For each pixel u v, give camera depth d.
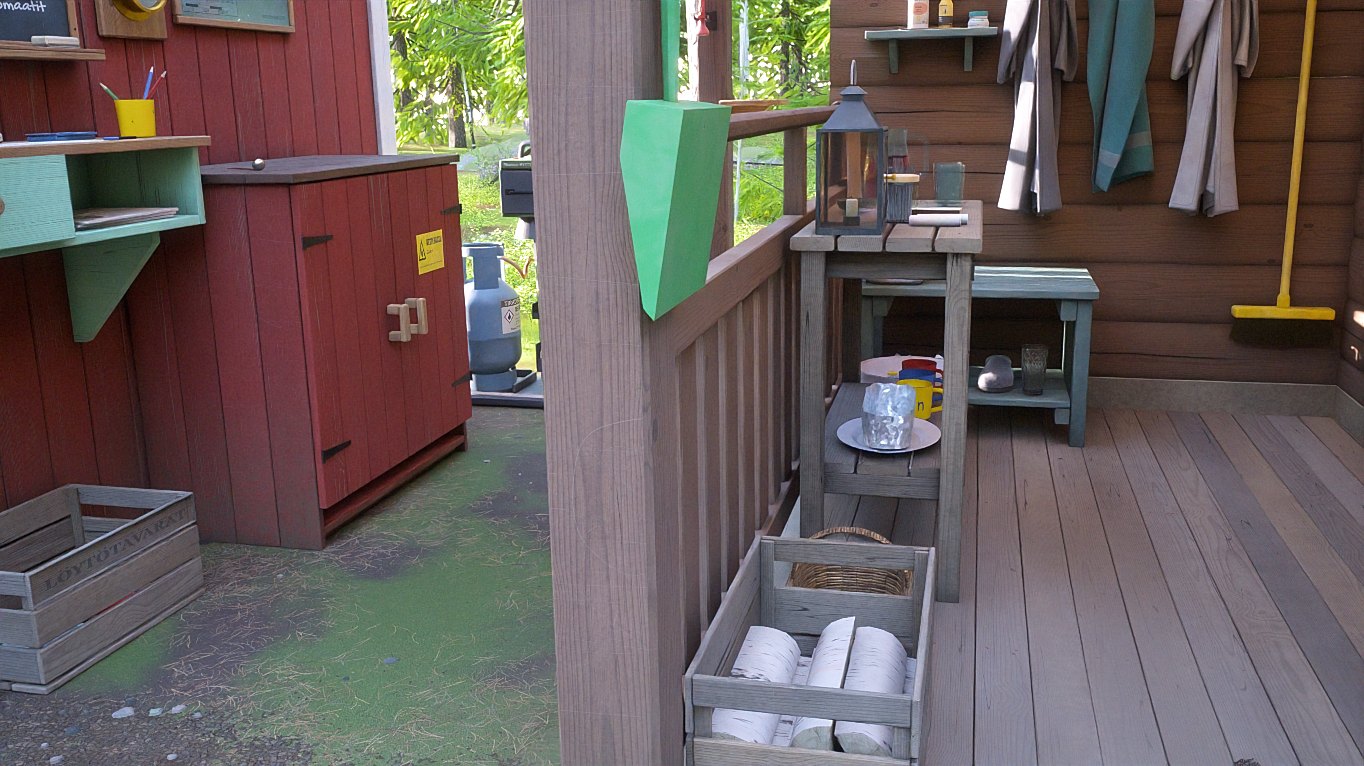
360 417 2.765
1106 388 3.700
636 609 1.274
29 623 2.002
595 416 1.234
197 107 2.866
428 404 3.109
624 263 1.188
